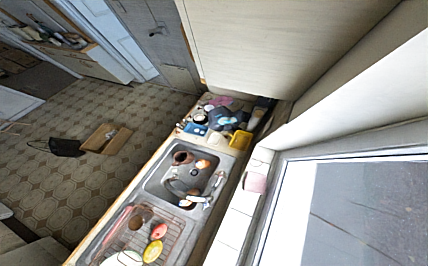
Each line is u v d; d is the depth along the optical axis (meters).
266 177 0.546
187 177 0.872
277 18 0.179
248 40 0.223
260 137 0.614
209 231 0.588
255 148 0.633
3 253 1.060
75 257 0.572
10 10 1.680
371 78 0.139
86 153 1.802
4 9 1.704
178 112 2.079
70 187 1.570
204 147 0.804
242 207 0.509
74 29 1.611
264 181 0.540
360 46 0.165
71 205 1.463
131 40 1.895
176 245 0.573
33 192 1.569
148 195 0.683
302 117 0.259
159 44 1.364
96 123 2.077
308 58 0.218
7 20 1.788
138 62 2.184
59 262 1.099
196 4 0.197
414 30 0.100
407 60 0.113
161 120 2.017
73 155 1.651
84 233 1.316
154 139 1.844
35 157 1.825
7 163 1.805
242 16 0.191
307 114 0.243
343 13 0.153
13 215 1.450
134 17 1.145
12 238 1.188
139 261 0.497
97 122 2.087
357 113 0.197
